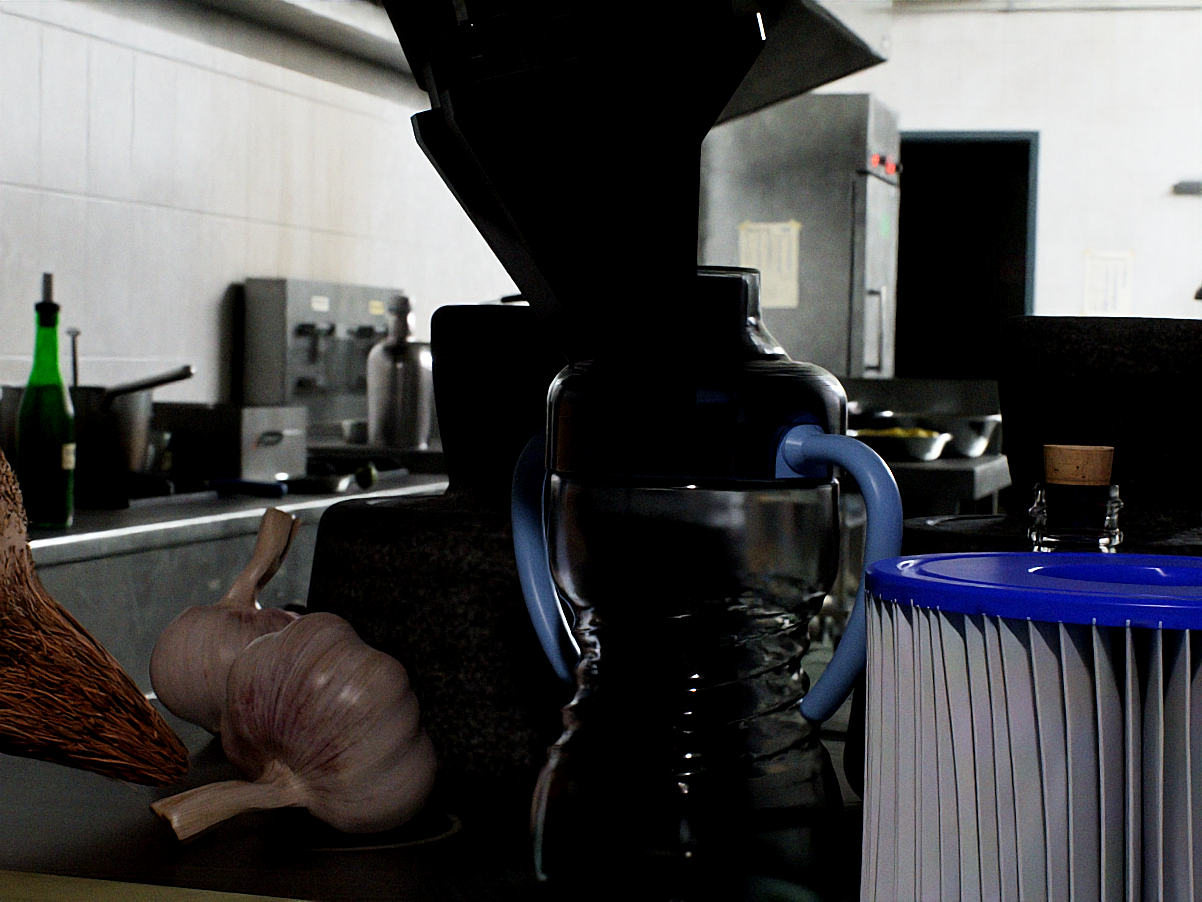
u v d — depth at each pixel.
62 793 0.689
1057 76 11.897
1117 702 0.440
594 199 0.510
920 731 0.453
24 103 4.625
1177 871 0.433
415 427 4.705
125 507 3.433
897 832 0.458
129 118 5.055
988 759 0.442
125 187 5.048
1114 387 0.661
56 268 4.770
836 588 9.351
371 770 0.624
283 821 0.656
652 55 0.480
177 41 5.264
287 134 5.874
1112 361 0.661
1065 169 11.903
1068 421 0.667
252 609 0.795
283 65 5.836
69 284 4.825
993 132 11.975
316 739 0.623
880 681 0.470
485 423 0.708
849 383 5.127
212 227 5.473
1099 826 0.443
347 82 6.246
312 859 0.608
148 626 3.190
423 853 0.619
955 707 0.445
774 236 9.361
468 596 0.673
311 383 5.650
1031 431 0.676
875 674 0.470
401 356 4.689
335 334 5.731
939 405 5.082
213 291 5.490
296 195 5.942
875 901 0.467
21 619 0.658
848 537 9.333
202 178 5.412
